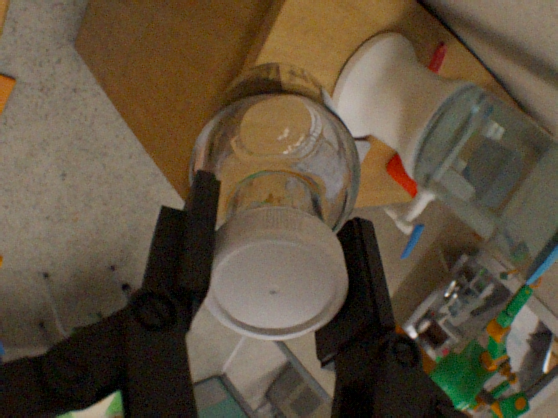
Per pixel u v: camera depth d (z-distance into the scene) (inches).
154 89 24.78
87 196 51.86
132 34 27.12
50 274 55.39
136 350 2.76
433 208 76.27
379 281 4.24
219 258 3.98
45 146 42.78
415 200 22.80
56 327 63.30
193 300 3.37
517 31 15.17
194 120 21.81
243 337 120.39
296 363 102.51
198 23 21.36
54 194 47.82
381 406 3.35
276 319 4.47
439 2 20.35
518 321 158.23
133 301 3.02
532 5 10.36
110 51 29.94
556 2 8.56
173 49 23.17
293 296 4.30
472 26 21.33
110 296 68.25
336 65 21.35
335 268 4.06
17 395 2.27
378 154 31.30
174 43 23.09
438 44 26.53
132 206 58.71
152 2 25.12
